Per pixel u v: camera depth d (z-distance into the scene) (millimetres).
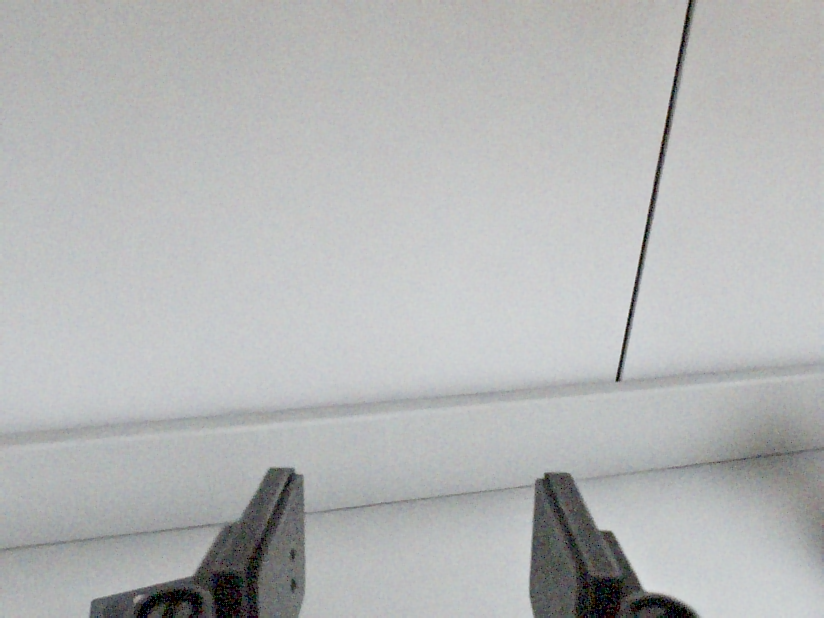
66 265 270
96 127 251
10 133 244
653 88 298
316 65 260
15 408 291
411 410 325
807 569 316
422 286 313
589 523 112
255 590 98
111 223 267
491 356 339
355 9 255
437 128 282
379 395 333
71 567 296
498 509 346
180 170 265
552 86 286
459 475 348
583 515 115
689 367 375
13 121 243
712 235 340
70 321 280
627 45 286
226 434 303
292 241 288
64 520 303
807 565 318
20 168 250
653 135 308
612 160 308
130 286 280
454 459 342
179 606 94
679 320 359
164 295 285
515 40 274
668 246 336
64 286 273
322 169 278
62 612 273
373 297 309
